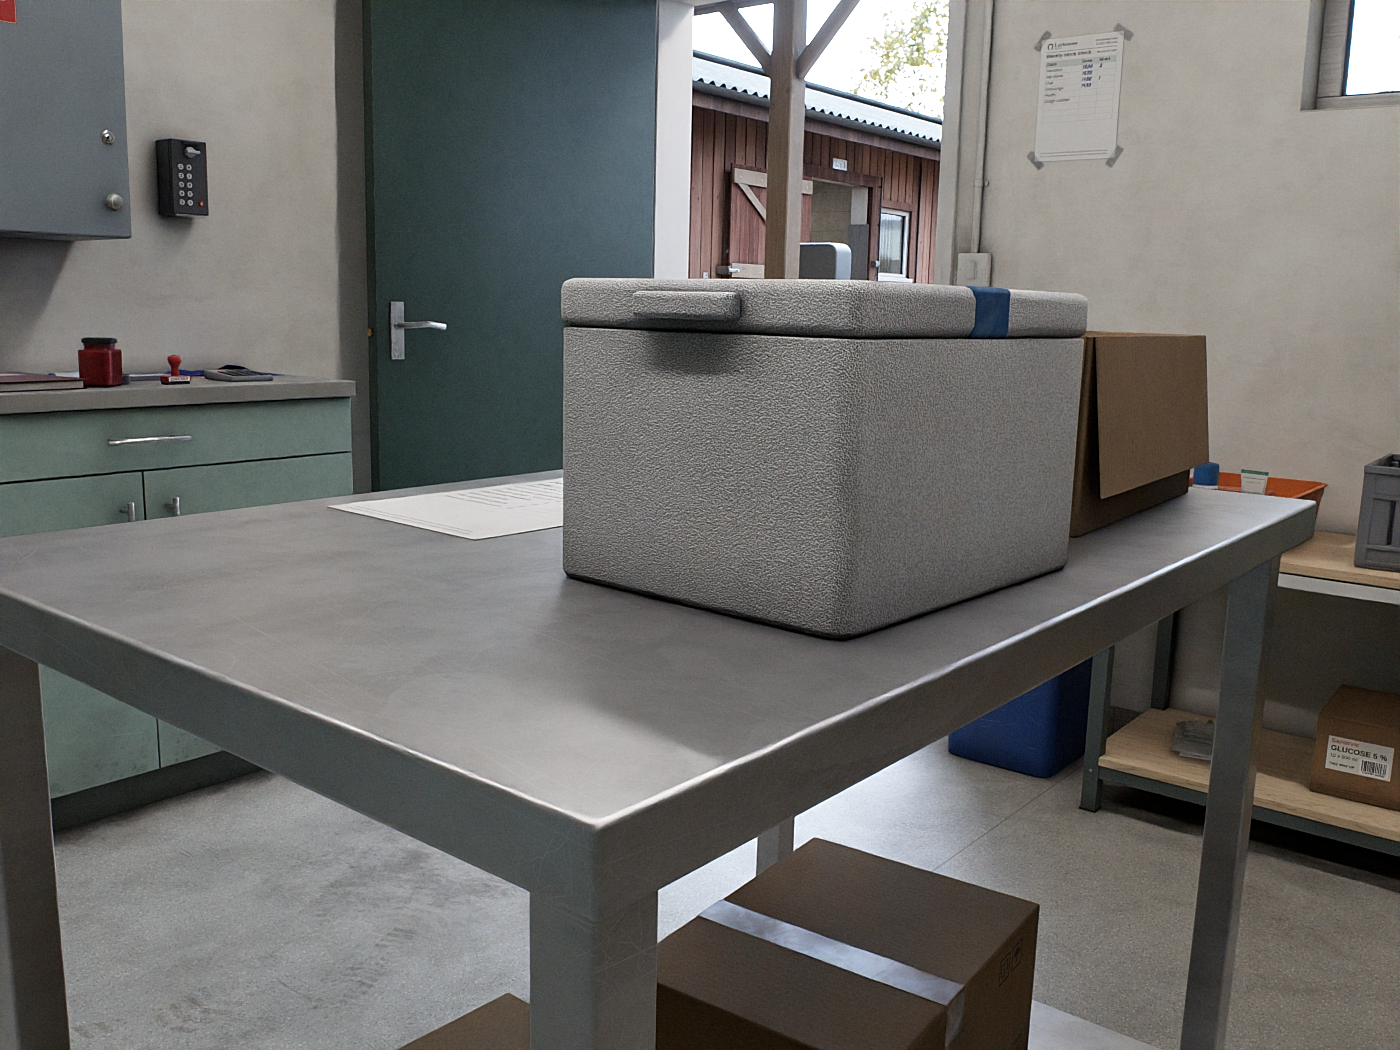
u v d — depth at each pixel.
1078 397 0.876
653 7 3.758
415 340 3.241
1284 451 2.785
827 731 0.554
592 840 0.441
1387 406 2.640
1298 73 2.670
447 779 0.491
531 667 0.626
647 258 3.886
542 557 0.898
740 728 0.543
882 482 0.691
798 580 0.698
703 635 0.696
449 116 3.229
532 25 3.403
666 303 0.724
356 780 0.532
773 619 0.714
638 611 0.747
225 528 0.978
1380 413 2.650
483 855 0.482
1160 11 2.838
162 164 2.793
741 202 10.982
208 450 2.536
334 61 3.136
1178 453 1.197
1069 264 3.051
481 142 3.322
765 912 1.356
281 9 3.002
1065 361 0.851
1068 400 0.863
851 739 0.572
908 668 0.641
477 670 0.619
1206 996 1.358
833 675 0.626
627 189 3.777
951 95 3.180
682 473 0.748
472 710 0.558
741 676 0.620
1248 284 2.791
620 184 3.750
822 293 0.664
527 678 0.608
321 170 3.149
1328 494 2.737
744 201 11.015
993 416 0.781
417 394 3.270
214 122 2.907
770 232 5.560
